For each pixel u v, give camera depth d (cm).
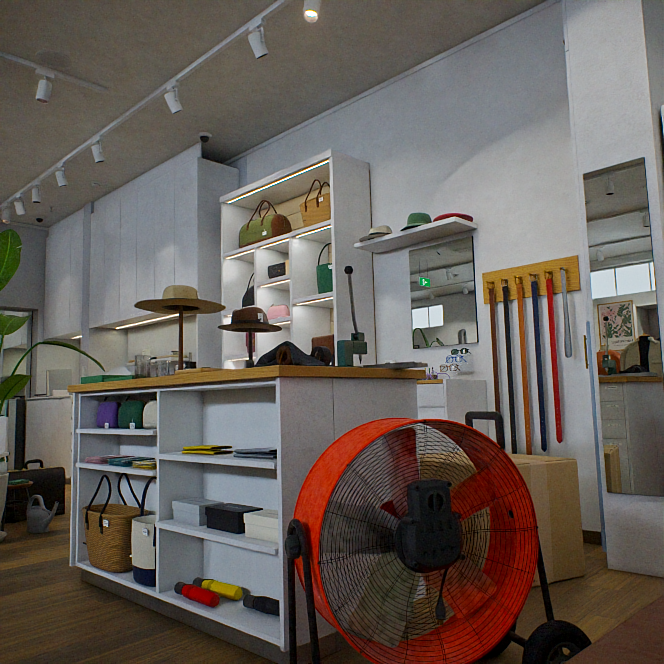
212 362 555.5
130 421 277.4
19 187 673.8
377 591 161.9
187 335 646.3
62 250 775.5
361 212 464.5
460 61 423.5
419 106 446.4
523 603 169.2
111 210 684.7
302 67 449.1
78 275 736.8
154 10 380.3
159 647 210.0
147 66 442.3
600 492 296.2
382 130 470.4
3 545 377.7
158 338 688.1
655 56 303.7
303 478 197.4
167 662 197.4
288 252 526.1
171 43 415.2
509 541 185.0
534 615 231.2
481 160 406.8
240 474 242.4
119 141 564.9
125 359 734.4
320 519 154.2
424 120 442.4
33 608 255.2
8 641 219.2
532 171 380.6
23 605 259.5
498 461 171.9
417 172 444.0
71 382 759.2
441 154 430.0
